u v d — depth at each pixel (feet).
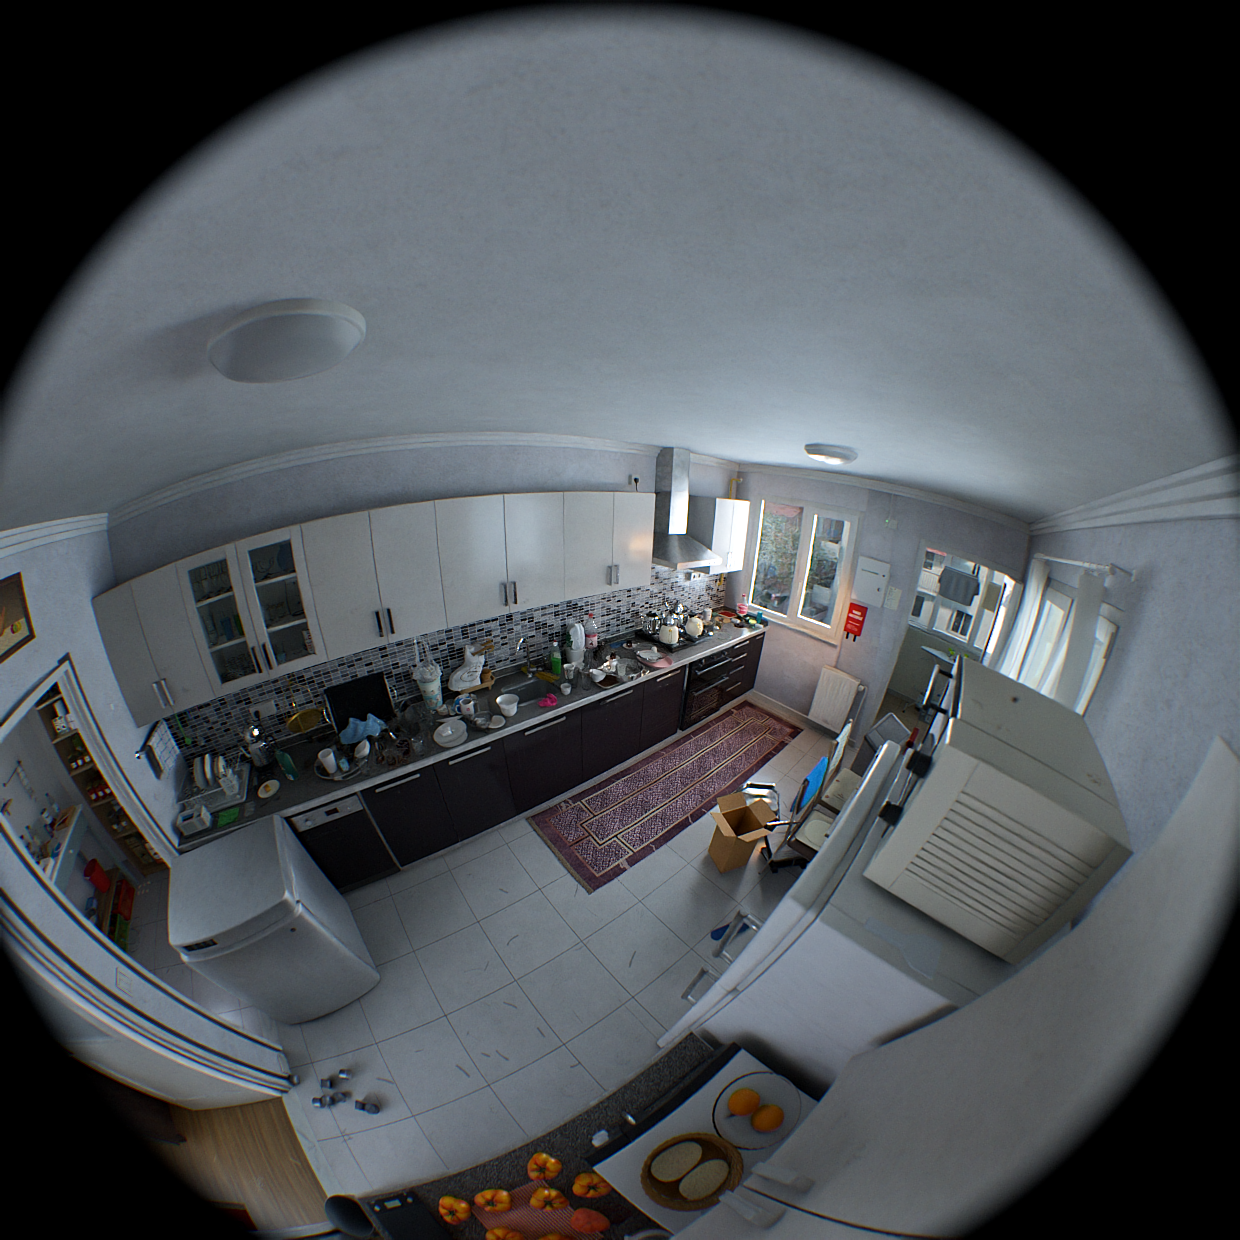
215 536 3.822
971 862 1.023
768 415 4.044
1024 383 0.863
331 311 0.978
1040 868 0.728
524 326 1.837
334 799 5.109
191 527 3.415
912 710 13.164
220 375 1.059
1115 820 0.483
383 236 0.617
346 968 3.782
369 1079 2.732
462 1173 0.984
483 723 6.924
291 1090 1.858
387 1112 2.292
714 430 5.798
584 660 9.863
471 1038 3.949
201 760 4.185
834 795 7.335
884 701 13.852
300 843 4.744
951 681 1.798
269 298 0.662
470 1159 1.928
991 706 1.327
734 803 7.417
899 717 12.714
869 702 10.384
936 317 0.825
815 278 0.947
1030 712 1.254
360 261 0.724
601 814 8.896
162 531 2.991
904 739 7.278
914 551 8.063
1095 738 1.409
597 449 8.147
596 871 7.399
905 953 1.080
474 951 5.493
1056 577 3.272
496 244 0.878
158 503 2.725
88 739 1.596
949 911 1.092
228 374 0.935
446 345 1.968
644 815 8.894
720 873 7.330
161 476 2.153
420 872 6.909
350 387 2.336
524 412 4.774
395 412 3.665
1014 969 0.732
